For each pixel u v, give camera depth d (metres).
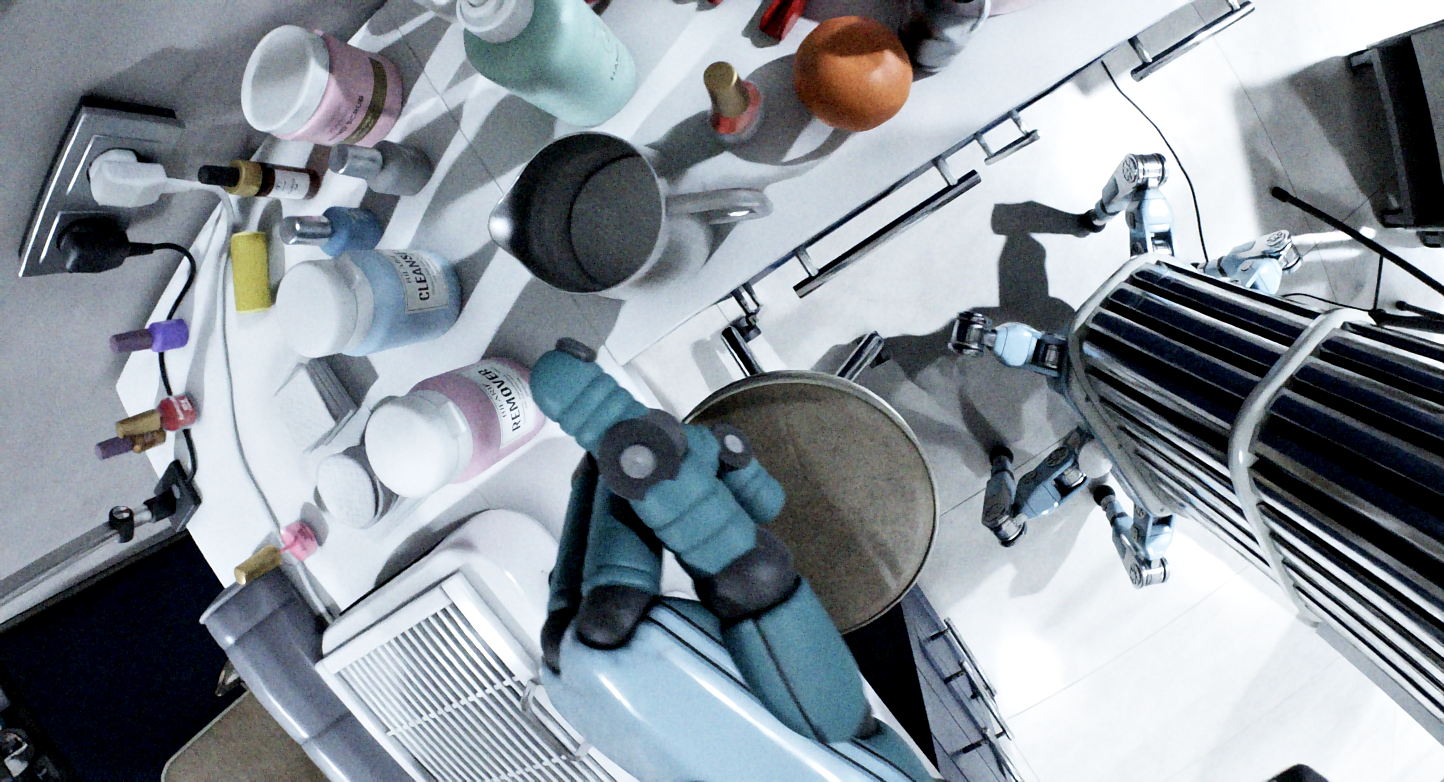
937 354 1.086
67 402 0.399
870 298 1.080
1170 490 0.730
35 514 0.463
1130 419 0.705
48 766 0.521
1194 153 0.940
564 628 0.106
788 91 0.323
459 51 0.337
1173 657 1.152
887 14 0.306
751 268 0.346
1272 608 1.097
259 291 0.368
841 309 1.091
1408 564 0.255
